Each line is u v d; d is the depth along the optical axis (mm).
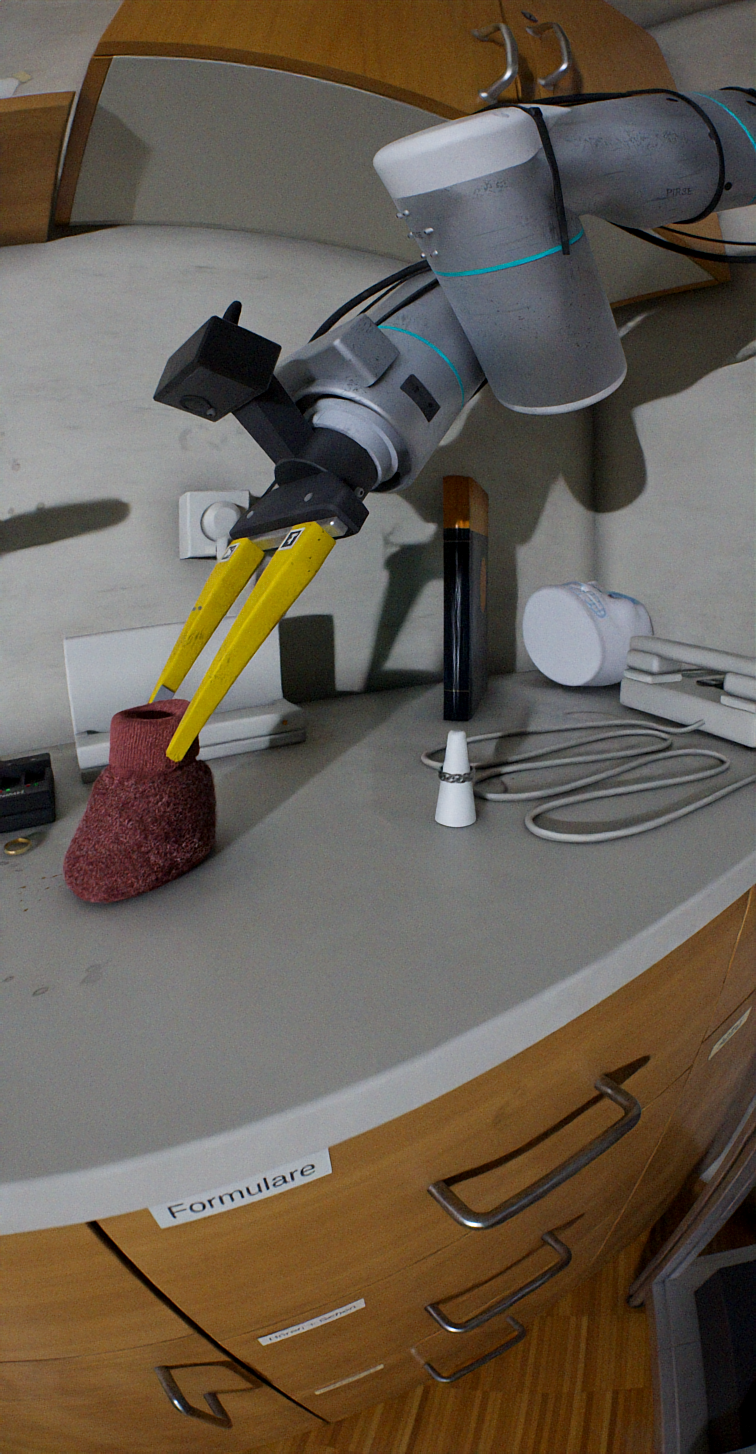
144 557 532
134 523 516
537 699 675
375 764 463
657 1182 529
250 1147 146
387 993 211
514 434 744
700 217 234
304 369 303
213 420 309
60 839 324
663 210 222
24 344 388
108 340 438
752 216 459
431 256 255
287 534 315
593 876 292
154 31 123
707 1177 806
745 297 534
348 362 285
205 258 457
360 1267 228
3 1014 173
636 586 833
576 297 263
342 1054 179
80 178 279
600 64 308
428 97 252
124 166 285
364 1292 242
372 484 343
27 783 383
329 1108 160
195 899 271
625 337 720
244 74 197
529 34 254
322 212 444
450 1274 294
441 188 204
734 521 669
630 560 832
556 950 234
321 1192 192
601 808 375
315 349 291
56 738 522
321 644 668
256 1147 148
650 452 751
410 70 232
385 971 224
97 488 484
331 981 217
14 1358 112
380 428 319
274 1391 243
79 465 466
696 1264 540
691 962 324
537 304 265
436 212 220
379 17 190
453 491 520
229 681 285
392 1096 175
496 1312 291
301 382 316
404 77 233
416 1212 236
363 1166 201
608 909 262
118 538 511
